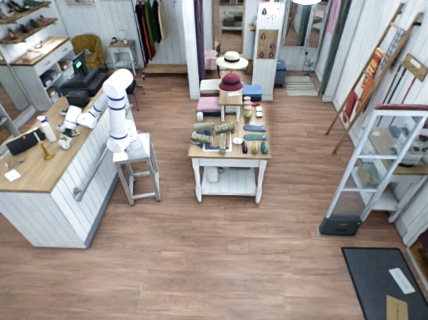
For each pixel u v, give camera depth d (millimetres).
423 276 2469
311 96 4931
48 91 4432
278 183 3338
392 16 3050
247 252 2657
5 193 2119
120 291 2386
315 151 3786
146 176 3436
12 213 2311
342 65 4327
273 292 2374
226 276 2481
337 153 3753
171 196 3190
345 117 3682
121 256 2631
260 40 4098
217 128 2738
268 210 3034
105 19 5192
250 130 2846
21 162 2299
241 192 2986
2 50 3898
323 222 2721
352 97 3483
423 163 2443
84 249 2687
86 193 2642
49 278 2473
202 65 4511
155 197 3180
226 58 3028
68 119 2357
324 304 2300
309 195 3193
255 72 4468
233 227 2870
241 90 3003
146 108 4646
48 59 4350
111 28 5302
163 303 2311
